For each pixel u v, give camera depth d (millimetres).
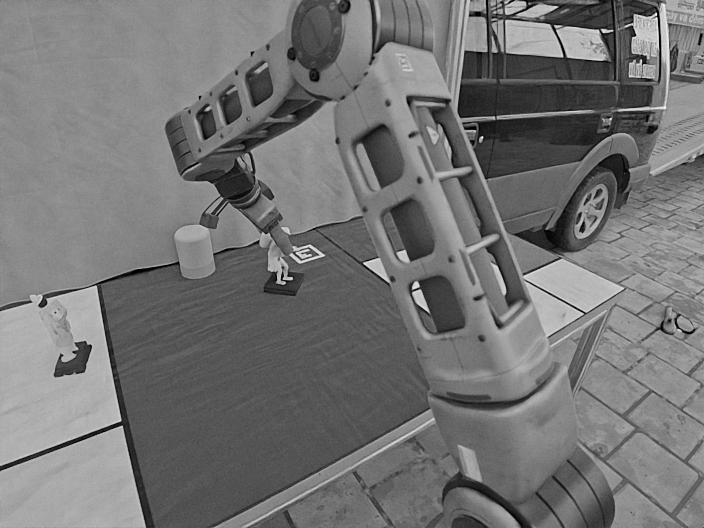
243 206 732
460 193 329
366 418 641
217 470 553
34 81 724
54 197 828
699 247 3120
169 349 766
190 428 612
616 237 3227
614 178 2770
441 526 441
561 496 313
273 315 870
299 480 545
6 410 616
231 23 884
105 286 948
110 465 548
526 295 348
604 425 1603
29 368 702
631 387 1787
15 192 793
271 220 751
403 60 304
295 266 1054
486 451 312
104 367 716
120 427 605
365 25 289
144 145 894
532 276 1039
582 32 9120
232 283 976
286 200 1160
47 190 816
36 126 756
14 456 545
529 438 295
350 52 300
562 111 2128
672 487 1350
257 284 975
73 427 599
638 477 1392
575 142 2297
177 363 734
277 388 691
